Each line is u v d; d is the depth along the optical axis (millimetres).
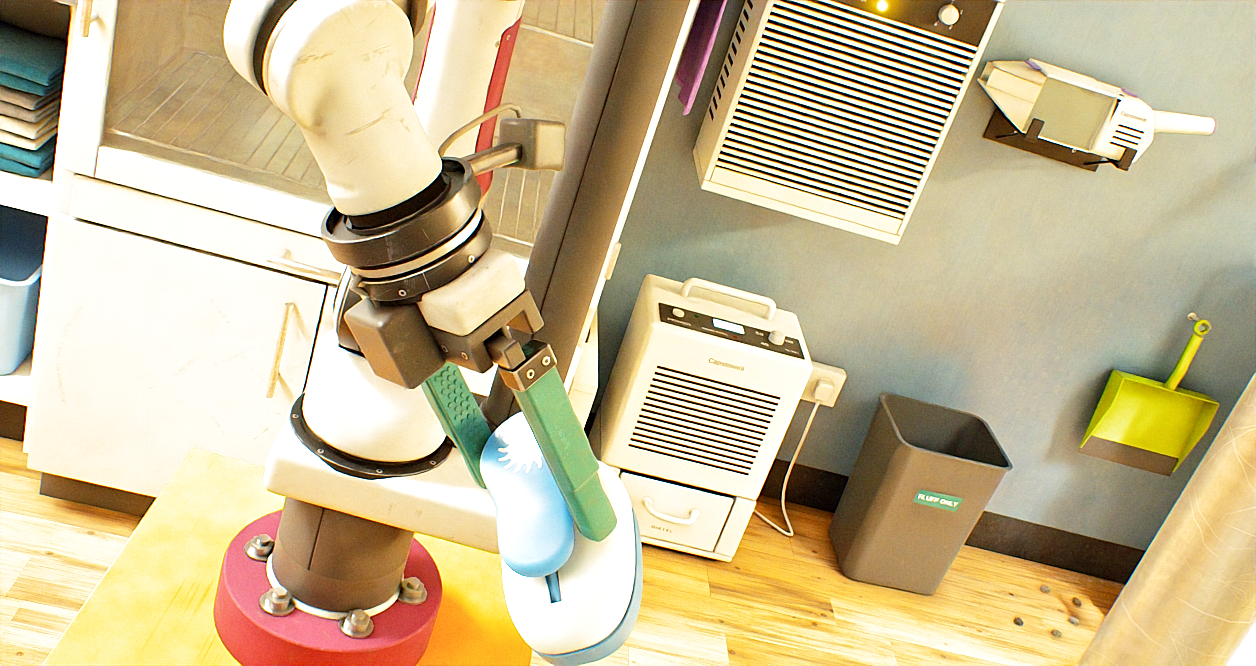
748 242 2546
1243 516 243
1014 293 2624
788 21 2135
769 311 2439
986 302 2631
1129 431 2739
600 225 845
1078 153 2480
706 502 2452
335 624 907
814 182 2272
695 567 2500
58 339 1904
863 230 2318
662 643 2262
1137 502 2885
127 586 938
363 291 520
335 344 857
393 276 511
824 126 2224
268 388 1908
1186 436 2756
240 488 1080
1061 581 2902
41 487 2094
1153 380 2706
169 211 1816
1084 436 2735
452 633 1003
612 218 849
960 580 2768
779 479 2811
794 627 2427
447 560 1081
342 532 879
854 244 2558
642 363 2305
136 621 911
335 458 848
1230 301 2654
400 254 500
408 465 870
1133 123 2321
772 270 2577
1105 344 2689
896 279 2598
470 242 518
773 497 2828
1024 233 2562
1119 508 2891
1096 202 2537
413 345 525
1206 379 2740
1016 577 2854
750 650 2323
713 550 2520
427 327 529
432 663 966
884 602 2599
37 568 1953
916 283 2604
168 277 1864
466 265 517
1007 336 2671
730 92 2225
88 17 1640
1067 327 2667
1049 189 2519
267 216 1821
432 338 531
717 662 2263
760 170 2273
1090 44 2386
